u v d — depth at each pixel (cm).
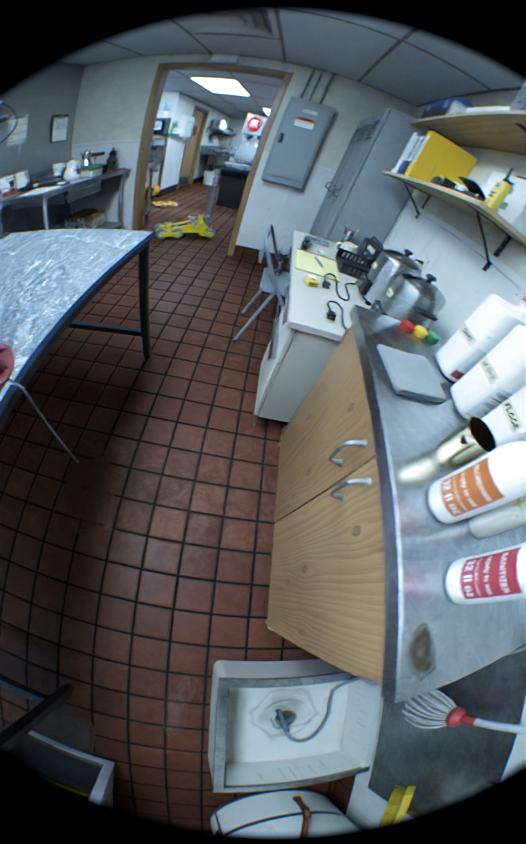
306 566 70.1
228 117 410.9
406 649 26.6
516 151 39.7
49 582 77.1
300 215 214.4
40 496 94.9
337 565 55.0
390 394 53.5
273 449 143.4
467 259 81.8
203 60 67.7
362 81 83.0
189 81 132.4
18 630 58.7
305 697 74.0
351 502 57.3
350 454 63.3
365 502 52.1
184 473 123.2
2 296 51.7
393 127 82.3
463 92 44.6
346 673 68.7
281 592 82.4
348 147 141.3
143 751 42.9
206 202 379.4
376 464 51.8
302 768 43.7
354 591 45.8
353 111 114.7
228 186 343.0
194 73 105.7
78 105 80.0
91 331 153.1
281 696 72.8
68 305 56.1
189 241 259.0
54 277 61.1
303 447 98.0
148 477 117.0
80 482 105.1
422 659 25.8
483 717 27.4
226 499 122.3
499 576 24.9
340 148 149.9
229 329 186.2
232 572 104.5
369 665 32.7
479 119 33.6
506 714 22.7
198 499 118.4
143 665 71.0
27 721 20.0
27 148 78.2
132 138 132.1
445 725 31.4
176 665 75.1
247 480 130.1
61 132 94.1
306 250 130.1
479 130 41.8
